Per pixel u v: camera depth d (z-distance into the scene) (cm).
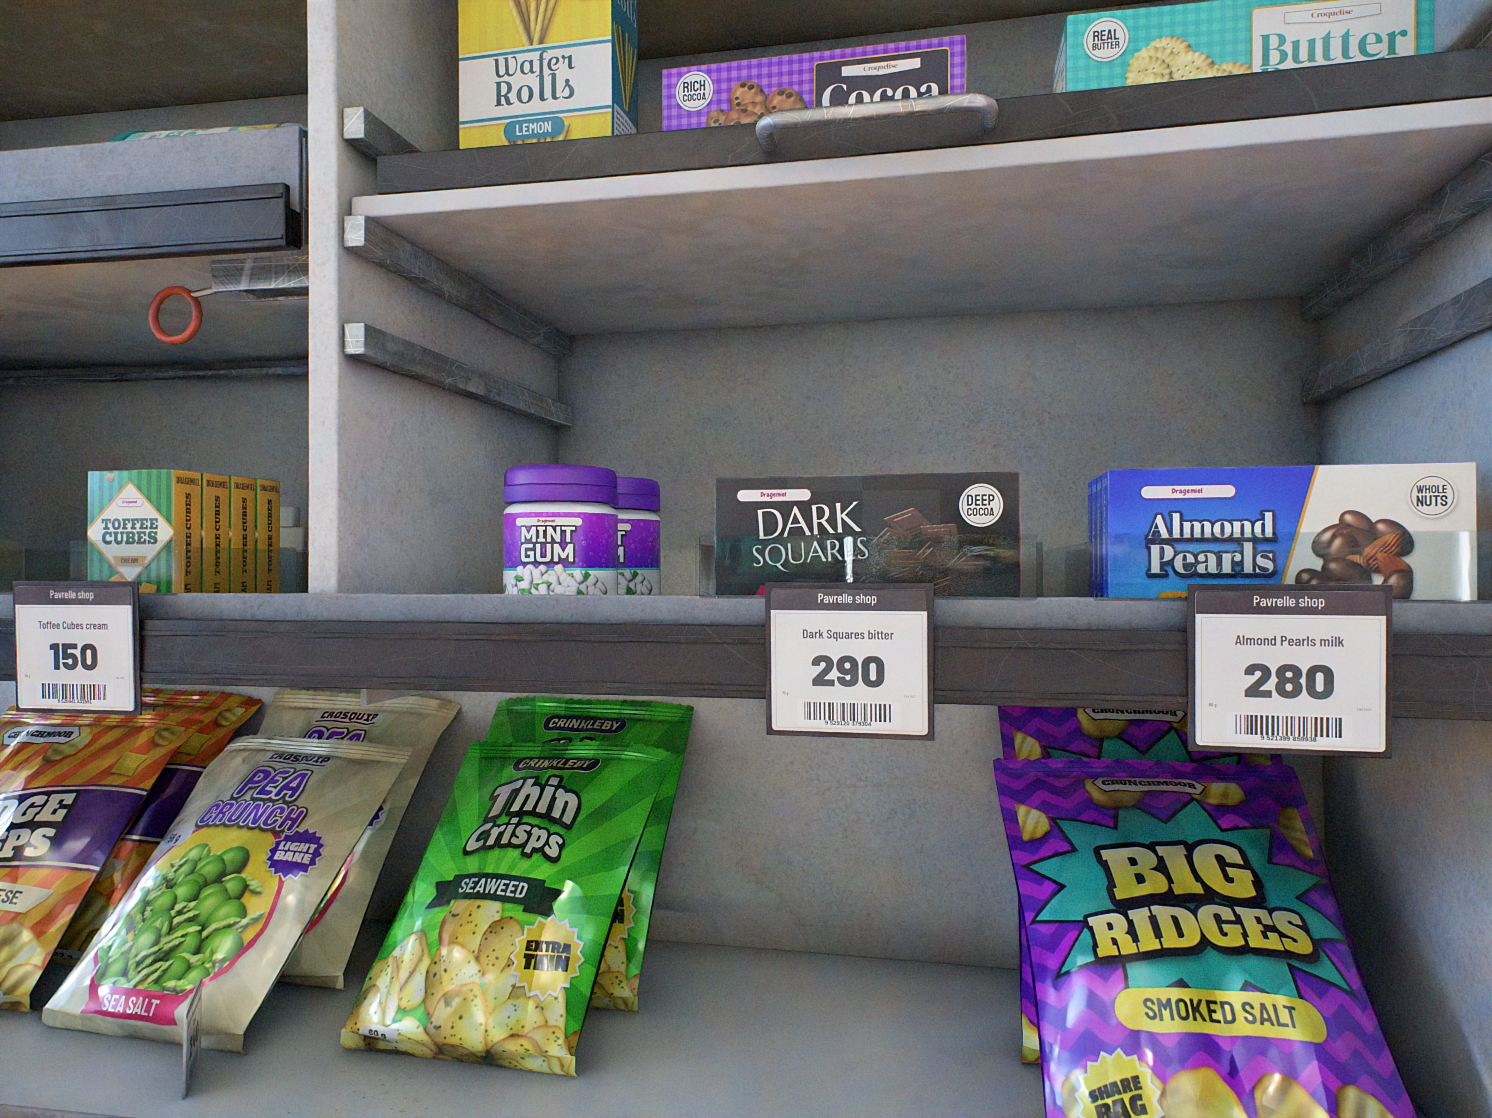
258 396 93.2
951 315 79.3
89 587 56.4
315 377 56.6
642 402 85.7
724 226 58.5
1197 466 76.6
